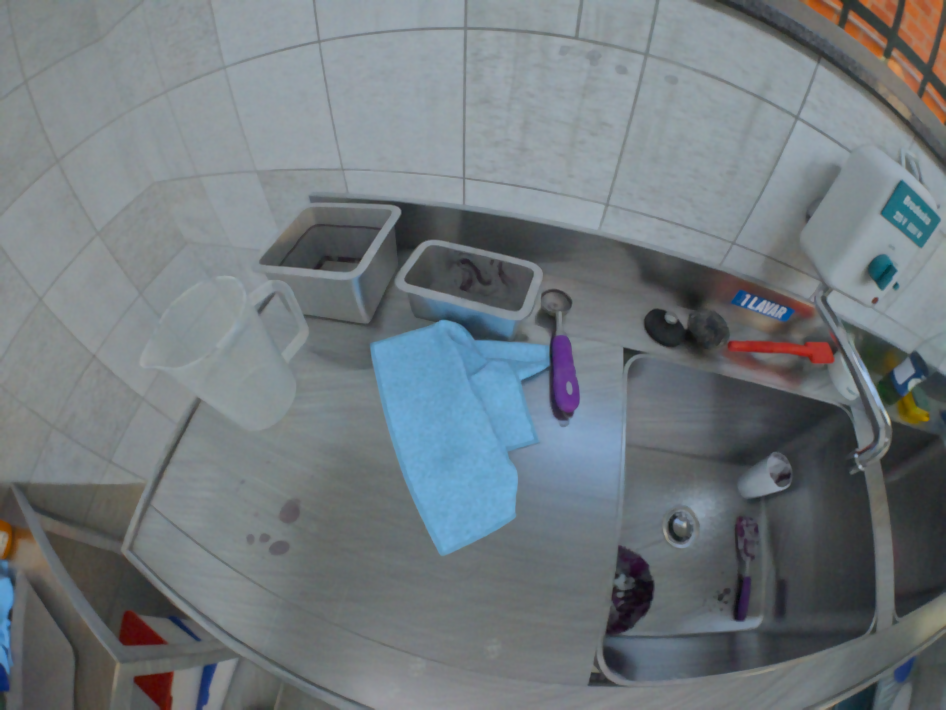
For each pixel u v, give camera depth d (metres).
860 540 0.265
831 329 0.271
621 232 0.441
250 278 0.755
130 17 0.198
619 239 0.435
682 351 0.436
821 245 0.254
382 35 0.290
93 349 0.461
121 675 0.135
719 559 0.482
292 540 0.278
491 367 0.396
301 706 0.626
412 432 0.355
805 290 0.394
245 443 0.333
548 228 0.452
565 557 0.284
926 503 0.308
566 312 0.442
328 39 0.296
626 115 0.314
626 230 0.436
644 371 0.455
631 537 0.523
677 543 0.509
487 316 0.399
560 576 0.273
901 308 0.314
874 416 0.187
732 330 0.466
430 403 0.377
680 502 0.557
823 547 0.337
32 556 0.157
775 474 0.513
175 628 0.453
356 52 0.310
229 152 0.455
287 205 0.539
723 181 0.332
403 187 0.469
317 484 0.315
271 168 0.476
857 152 0.181
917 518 0.321
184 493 0.286
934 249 0.209
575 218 0.445
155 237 0.586
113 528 0.492
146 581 0.570
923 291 0.265
